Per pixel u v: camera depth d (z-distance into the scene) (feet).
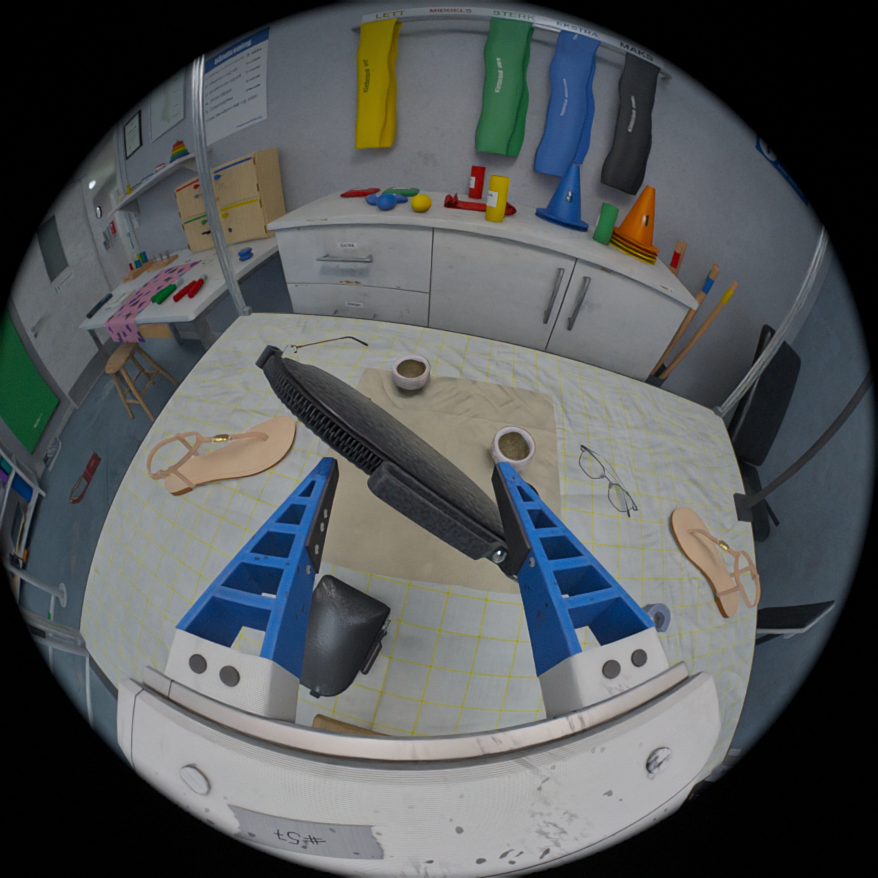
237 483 1.212
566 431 1.465
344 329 1.853
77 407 4.231
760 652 1.380
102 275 3.784
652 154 1.438
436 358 1.715
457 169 2.405
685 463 1.384
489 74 1.157
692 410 1.650
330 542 1.103
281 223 1.989
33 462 2.524
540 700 0.766
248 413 1.440
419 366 1.521
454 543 0.273
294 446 1.342
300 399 0.259
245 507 1.151
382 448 0.284
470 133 1.985
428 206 1.898
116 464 3.609
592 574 0.209
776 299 1.756
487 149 1.939
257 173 2.136
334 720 0.687
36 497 2.240
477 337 1.852
